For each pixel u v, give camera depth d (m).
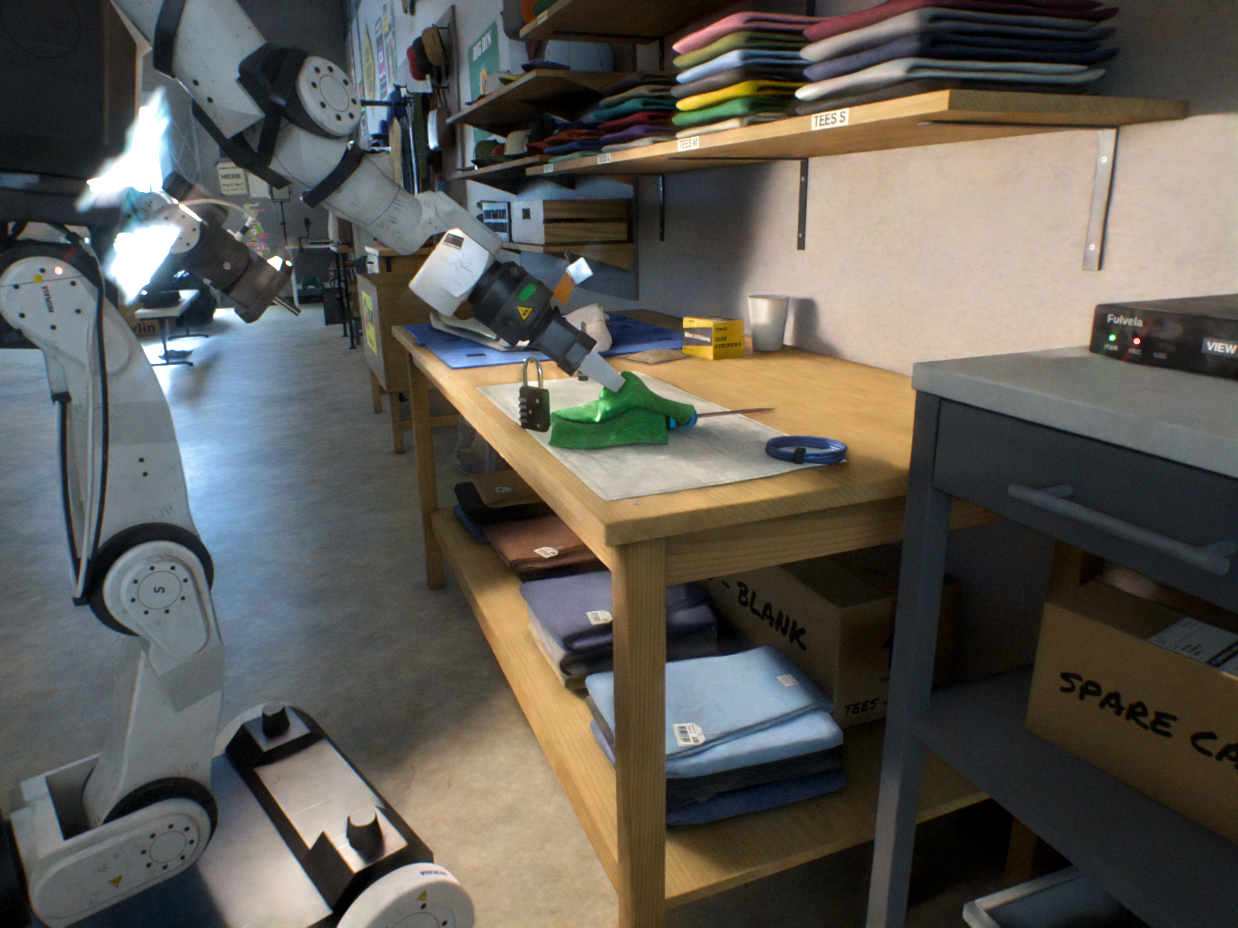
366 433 4.119
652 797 0.927
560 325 1.023
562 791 1.551
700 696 1.240
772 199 1.778
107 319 0.894
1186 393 0.655
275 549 2.708
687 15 1.908
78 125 0.827
